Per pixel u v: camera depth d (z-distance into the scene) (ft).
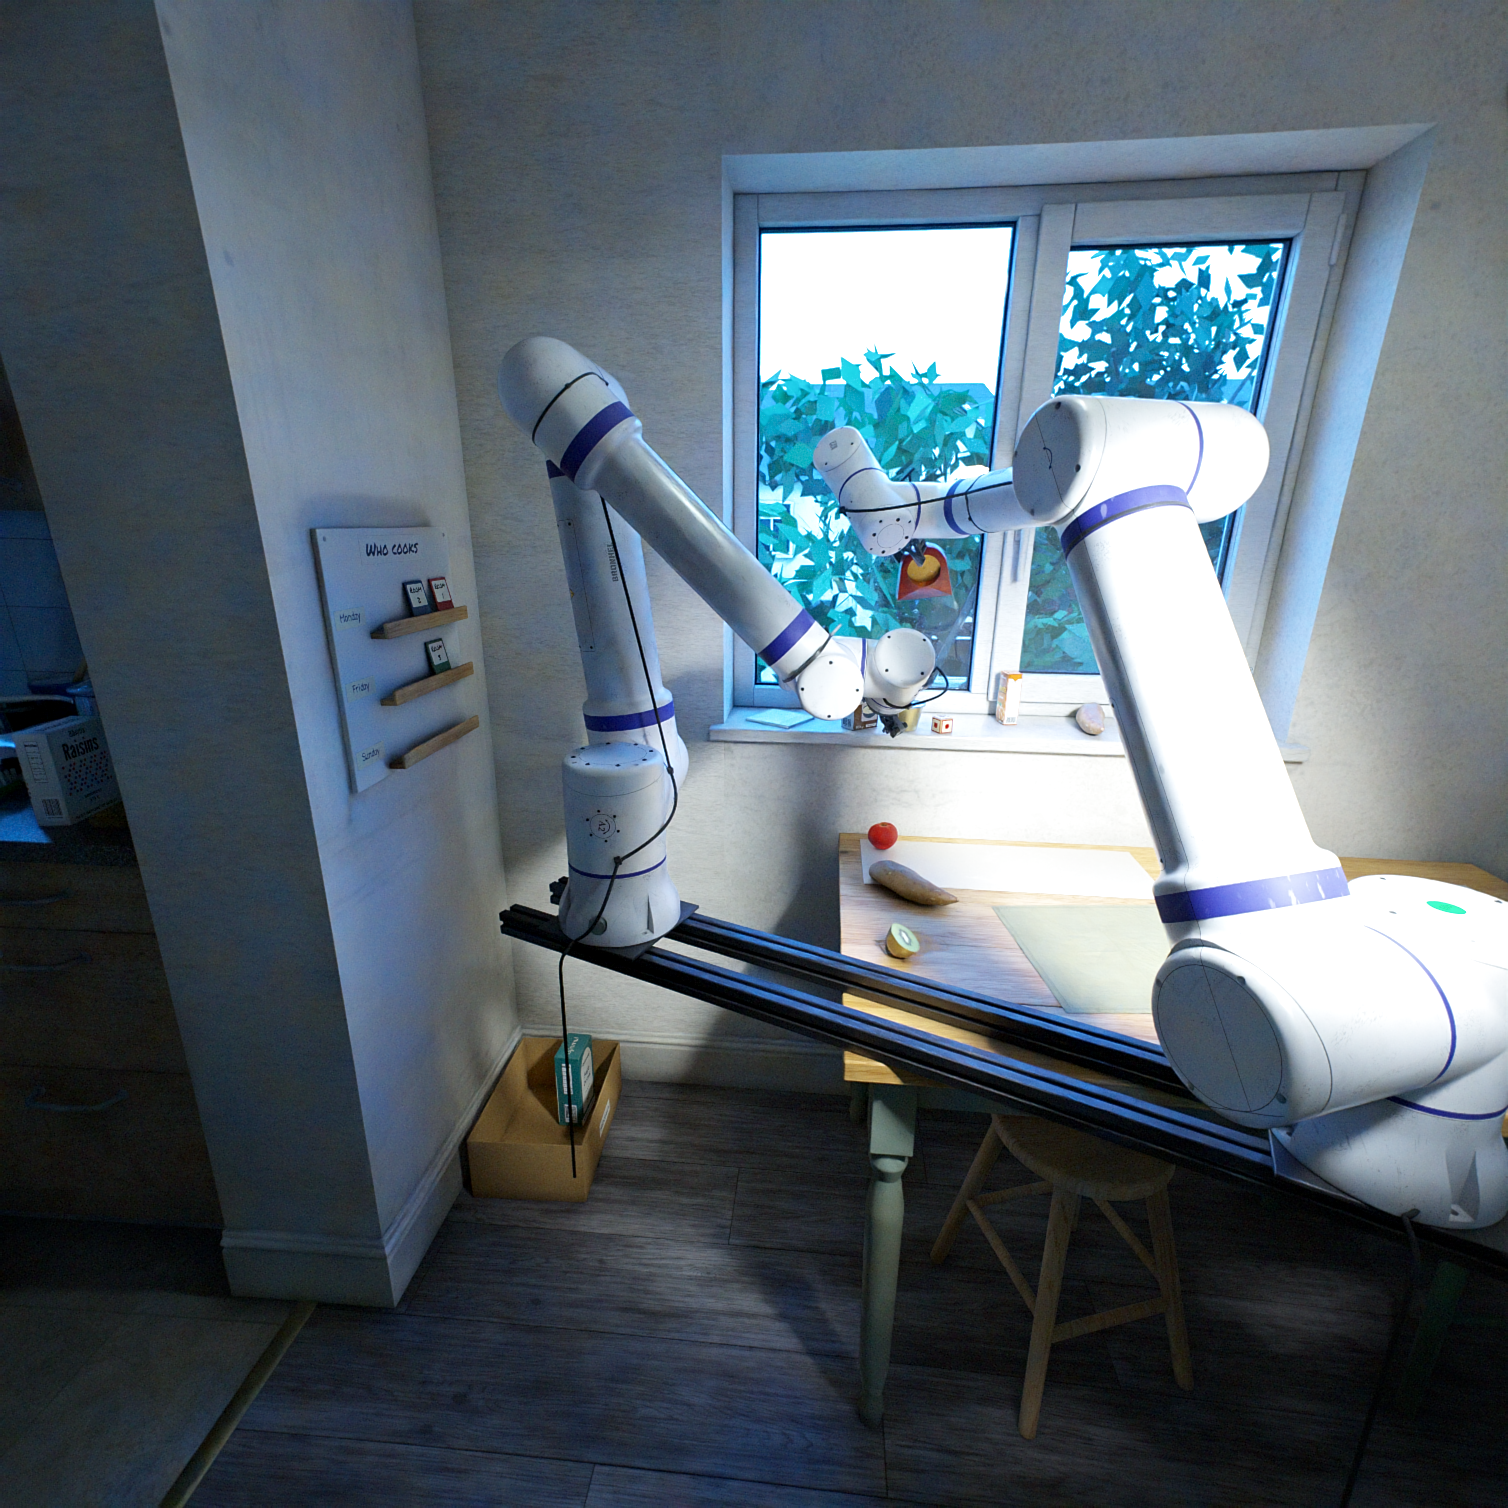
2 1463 4.075
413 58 4.601
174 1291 4.902
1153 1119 2.866
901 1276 4.999
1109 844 5.706
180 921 4.141
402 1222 4.851
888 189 5.097
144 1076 4.697
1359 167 4.841
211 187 3.177
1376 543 4.955
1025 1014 3.468
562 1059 5.970
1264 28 4.269
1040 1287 4.117
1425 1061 2.202
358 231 4.114
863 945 4.235
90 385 3.352
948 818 5.759
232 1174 4.648
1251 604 5.581
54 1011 4.606
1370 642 5.133
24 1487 3.978
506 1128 6.109
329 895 4.042
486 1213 5.411
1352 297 4.927
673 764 4.373
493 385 5.145
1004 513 3.999
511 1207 5.457
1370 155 4.689
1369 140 4.509
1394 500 4.875
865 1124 6.218
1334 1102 2.133
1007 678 5.640
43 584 5.822
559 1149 5.362
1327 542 5.030
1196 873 2.372
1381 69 4.280
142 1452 4.101
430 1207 5.154
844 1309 4.790
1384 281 4.654
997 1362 4.518
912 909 4.633
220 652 3.663
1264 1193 2.709
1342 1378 4.501
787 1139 6.059
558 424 3.378
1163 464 2.670
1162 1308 4.303
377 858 4.458
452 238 4.911
